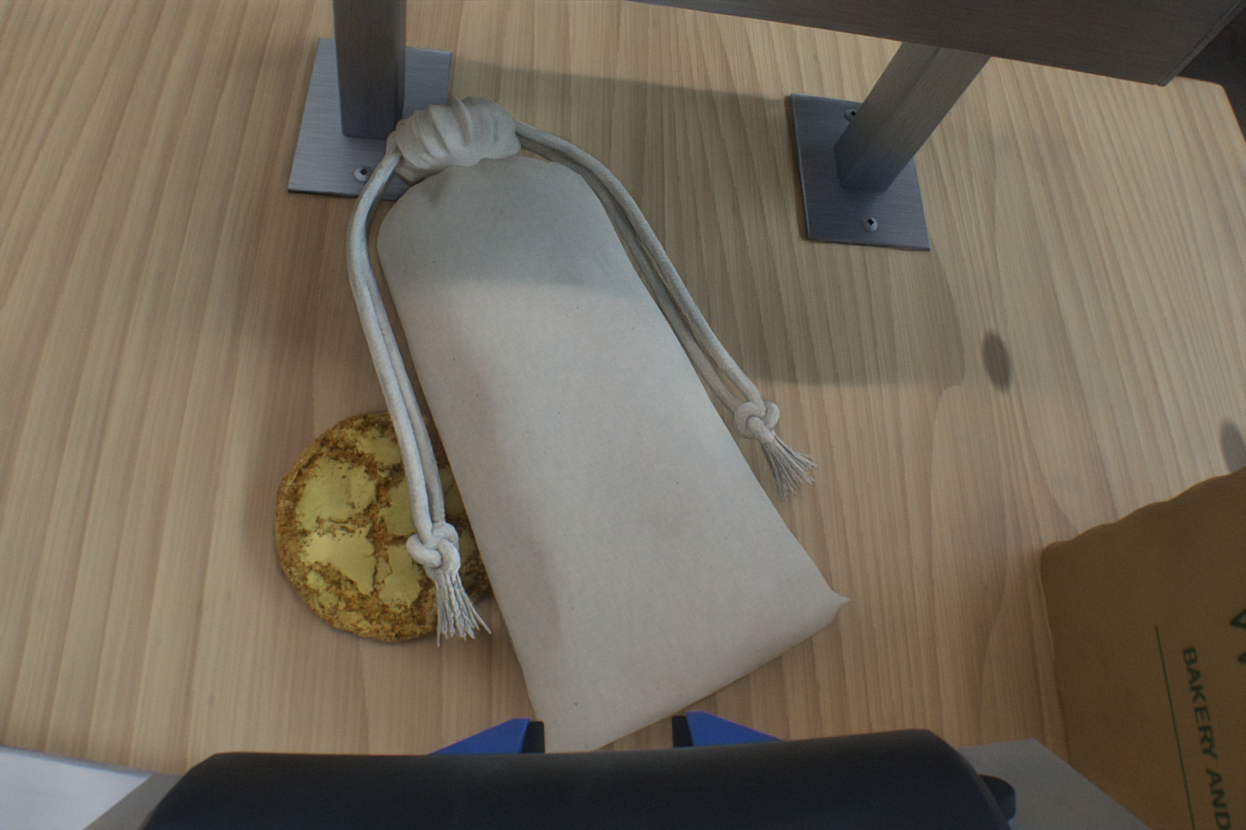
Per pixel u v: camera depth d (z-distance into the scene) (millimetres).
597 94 441
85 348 329
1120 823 59
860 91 480
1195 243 484
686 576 288
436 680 304
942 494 380
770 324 402
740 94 461
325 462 317
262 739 281
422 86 418
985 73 509
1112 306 449
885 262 431
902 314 419
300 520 306
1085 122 509
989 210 461
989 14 269
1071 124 505
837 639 341
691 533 296
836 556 357
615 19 467
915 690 337
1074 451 404
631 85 448
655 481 302
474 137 366
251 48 411
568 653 276
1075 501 391
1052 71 523
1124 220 479
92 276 343
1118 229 475
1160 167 506
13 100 371
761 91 465
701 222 419
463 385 315
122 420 320
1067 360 427
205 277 355
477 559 319
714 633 282
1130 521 324
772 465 343
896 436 388
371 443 325
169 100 389
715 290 404
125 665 282
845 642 341
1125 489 400
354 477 316
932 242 443
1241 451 424
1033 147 490
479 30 445
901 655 343
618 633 277
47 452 308
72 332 331
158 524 306
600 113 436
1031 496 388
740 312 401
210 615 296
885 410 393
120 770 256
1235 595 272
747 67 470
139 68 393
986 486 386
